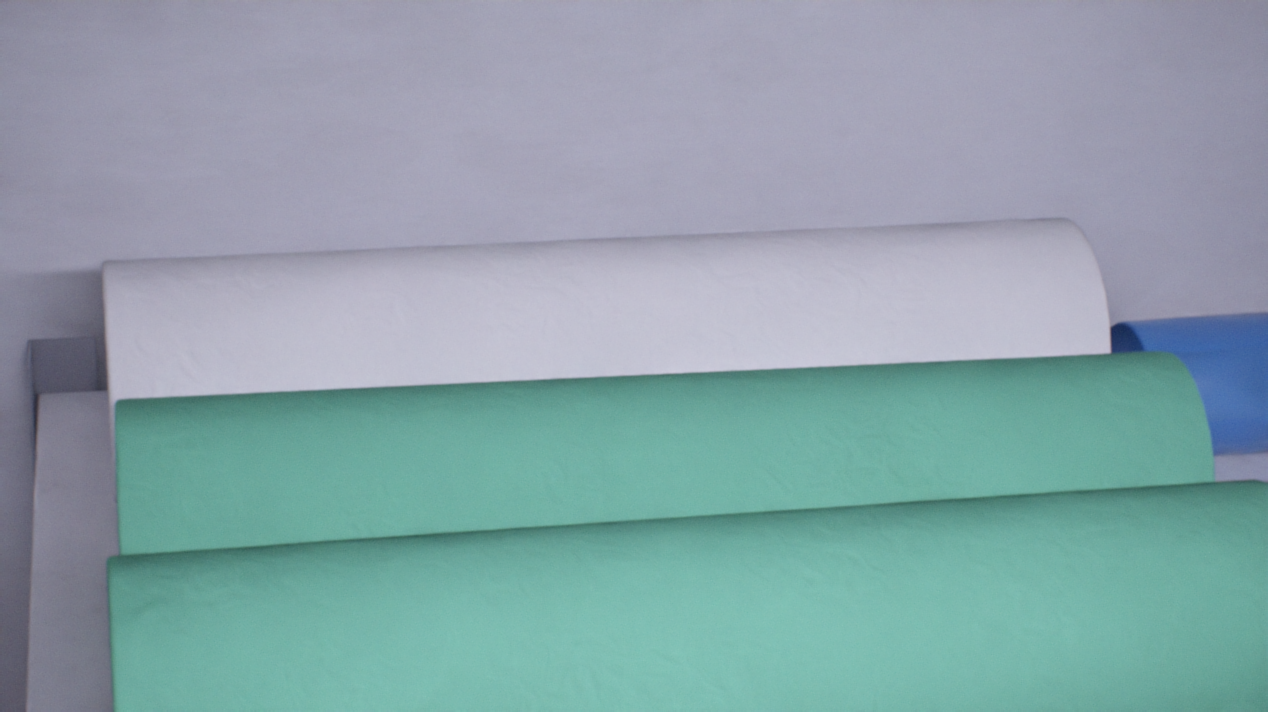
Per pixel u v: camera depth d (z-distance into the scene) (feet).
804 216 4.875
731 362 4.297
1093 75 4.860
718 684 3.501
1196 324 4.547
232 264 4.242
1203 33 4.864
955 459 3.976
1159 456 4.032
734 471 3.914
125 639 3.368
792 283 4.348
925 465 3.966
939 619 3.565
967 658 3.569
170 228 4.654
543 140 4.712
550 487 3.863
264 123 4.601
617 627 3.482
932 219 4.927
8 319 4.672
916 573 3.584
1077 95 4.871
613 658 3.472
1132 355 4.169
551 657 3.457
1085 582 3.618
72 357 4.661
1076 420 4.030
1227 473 4.587
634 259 4.342
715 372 4.071
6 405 4.742
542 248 4.355
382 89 4.614
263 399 3.903
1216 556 3.668
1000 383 4.060
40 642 3.951
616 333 4.263
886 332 4.349
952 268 4.412
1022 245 4.468
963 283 4.400
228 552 3.511
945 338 4.369
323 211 4.693
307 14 4.530
